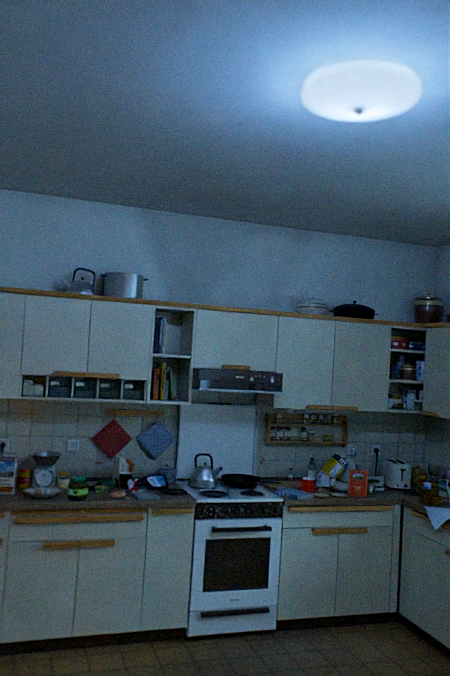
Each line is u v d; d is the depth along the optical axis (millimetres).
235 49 2098
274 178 3557
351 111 2302
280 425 4830
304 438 4834
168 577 3945
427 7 1796
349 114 2338
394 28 1914
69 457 4338
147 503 3888
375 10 1824
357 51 2064
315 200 3989
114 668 3630
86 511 3793
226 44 2069
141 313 4170
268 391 4285
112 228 4447
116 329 4117
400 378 4897
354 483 4437
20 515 3689
